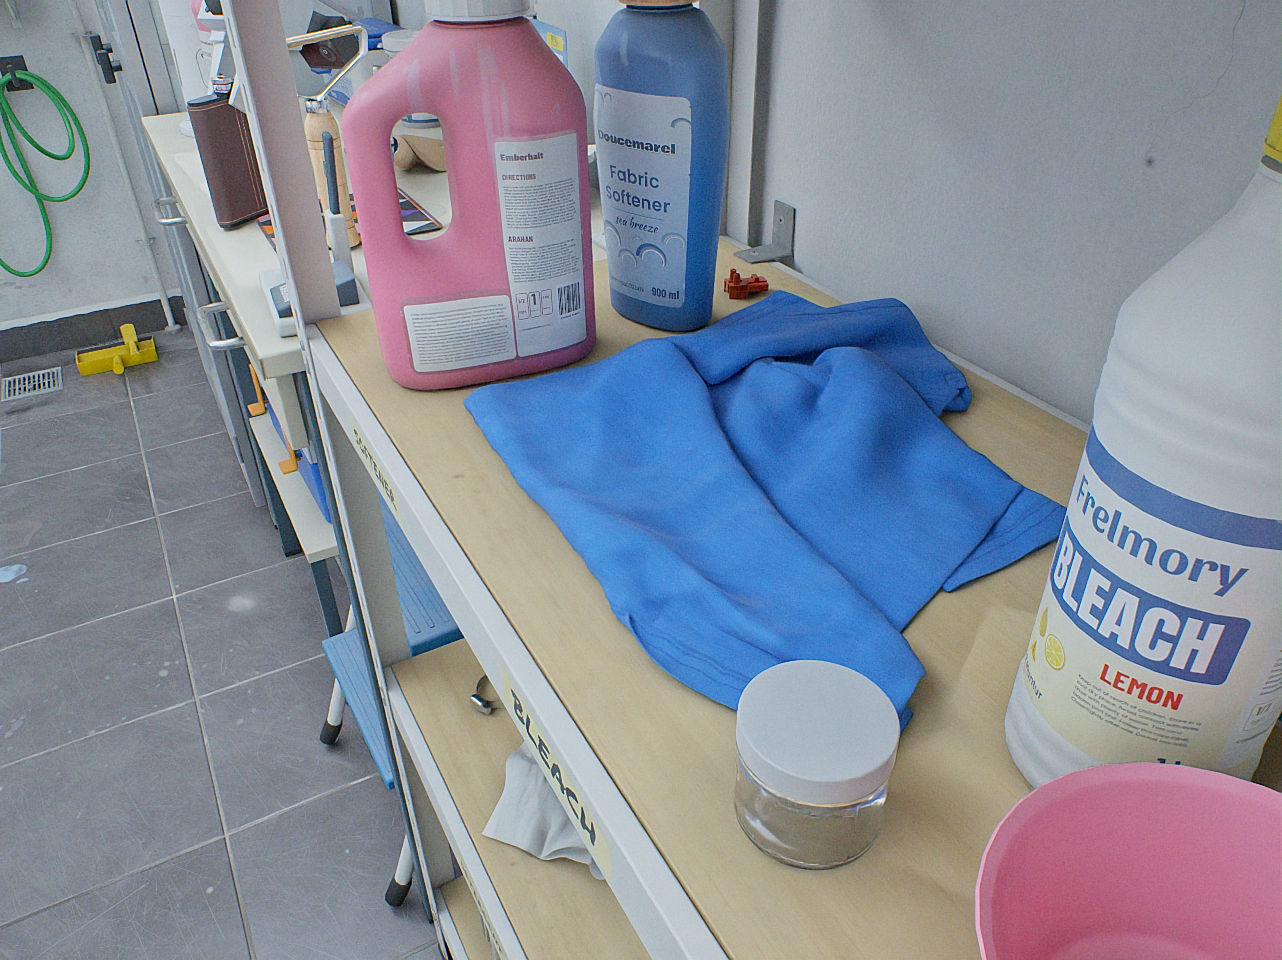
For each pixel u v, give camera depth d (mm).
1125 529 292
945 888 331
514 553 494
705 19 614
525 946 702
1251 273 251
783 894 331
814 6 729
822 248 802
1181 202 519
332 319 746
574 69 1111
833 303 751
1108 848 302
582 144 599
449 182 619
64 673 1650
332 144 805
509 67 555
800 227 820
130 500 2089
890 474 531
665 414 583
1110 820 299
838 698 337
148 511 2053
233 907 1277
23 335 2668
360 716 1264
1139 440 280
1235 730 309
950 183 659
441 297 614
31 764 1486
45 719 1563
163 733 1532
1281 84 460
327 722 1479
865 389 568
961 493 517
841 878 335
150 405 2449
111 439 2311
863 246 756
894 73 676
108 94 2502
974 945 314
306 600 1797
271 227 1014
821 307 739
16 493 2122
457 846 780
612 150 661
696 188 644
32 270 2582
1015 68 588
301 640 1706
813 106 762
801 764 314
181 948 1230
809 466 541
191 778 1456
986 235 644
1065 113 566
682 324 704
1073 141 567
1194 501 271
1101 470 298
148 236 2677
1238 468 259
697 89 609
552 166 588
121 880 1314
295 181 691
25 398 2495
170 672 1647
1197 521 273
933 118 656
